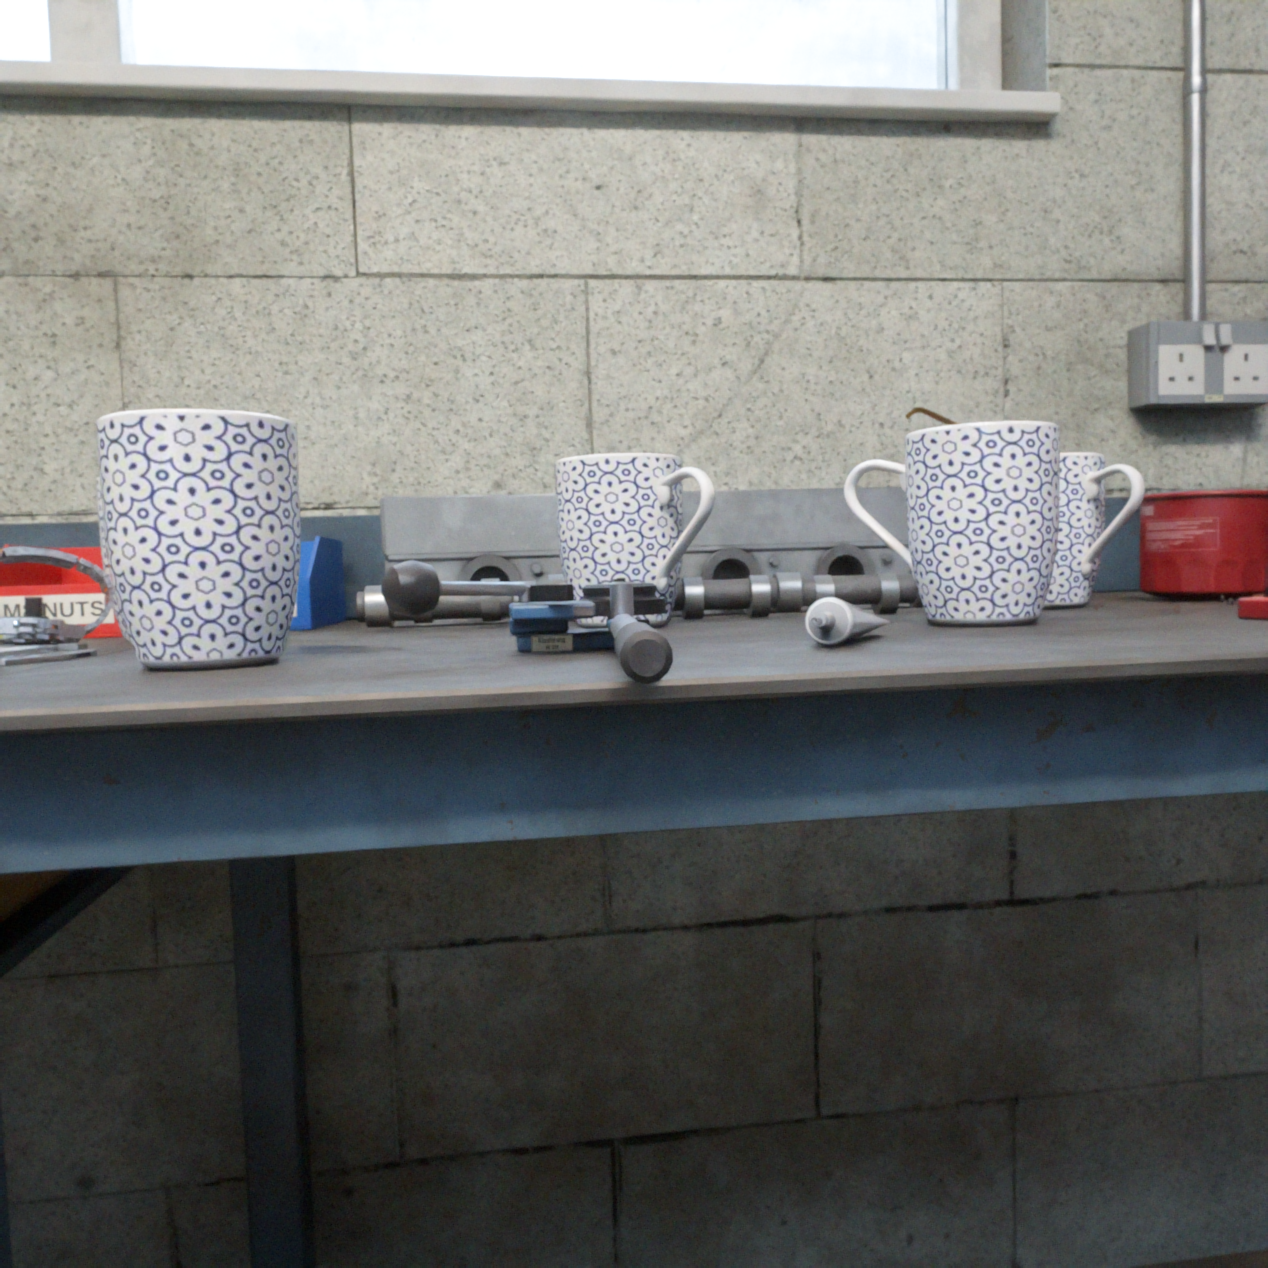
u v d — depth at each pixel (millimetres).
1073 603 779
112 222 1026
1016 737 413
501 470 1090
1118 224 1168
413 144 1061
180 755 370
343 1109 1104
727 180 1105
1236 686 424
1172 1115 1235
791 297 1122
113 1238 1078
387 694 354
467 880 1108
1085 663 388
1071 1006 1210
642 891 1135
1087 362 1172
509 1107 1127
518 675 400
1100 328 1172
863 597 792
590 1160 1144
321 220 1052
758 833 1149
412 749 381
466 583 465
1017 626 599
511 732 386
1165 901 1220
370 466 1072
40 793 364
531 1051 1127
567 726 388
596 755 390
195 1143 1085
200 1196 1089
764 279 1120
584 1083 1137
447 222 1069
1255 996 1242
